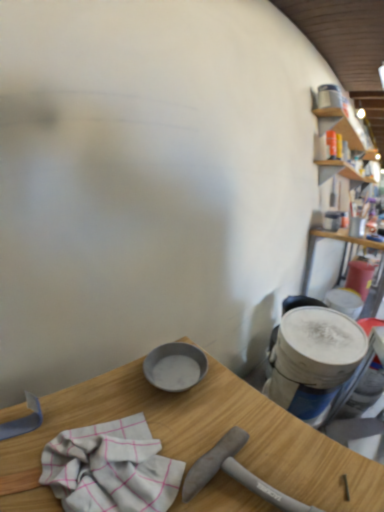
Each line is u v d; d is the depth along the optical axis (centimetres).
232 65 55.7
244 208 76.8
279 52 68.8
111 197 46.6
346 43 70.3
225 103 58.7
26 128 30.6
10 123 28.1
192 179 59.2
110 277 51.6
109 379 39.2
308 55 87.0
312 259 127.0
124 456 21.3
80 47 29.5
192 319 74.5
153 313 62.9
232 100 60.1
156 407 33.1
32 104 29.4
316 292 173.6
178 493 18.0
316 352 50.1
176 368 41.0
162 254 59.6
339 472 15.5
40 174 35.5
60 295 44.5
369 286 176.5
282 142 83.6
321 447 21.1
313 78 94.6
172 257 62.0
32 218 36.9
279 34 65.8
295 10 56.3
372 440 43.7
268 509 13.7
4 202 32.4
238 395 34.7
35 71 26.4
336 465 17.0
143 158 48.6
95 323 51.8
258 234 86.8
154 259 58.4
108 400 34.1
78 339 49.6
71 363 49.6
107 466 19.9
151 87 43.5
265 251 93.8
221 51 51.3
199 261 69.2
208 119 56.6
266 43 62.2
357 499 9.1
